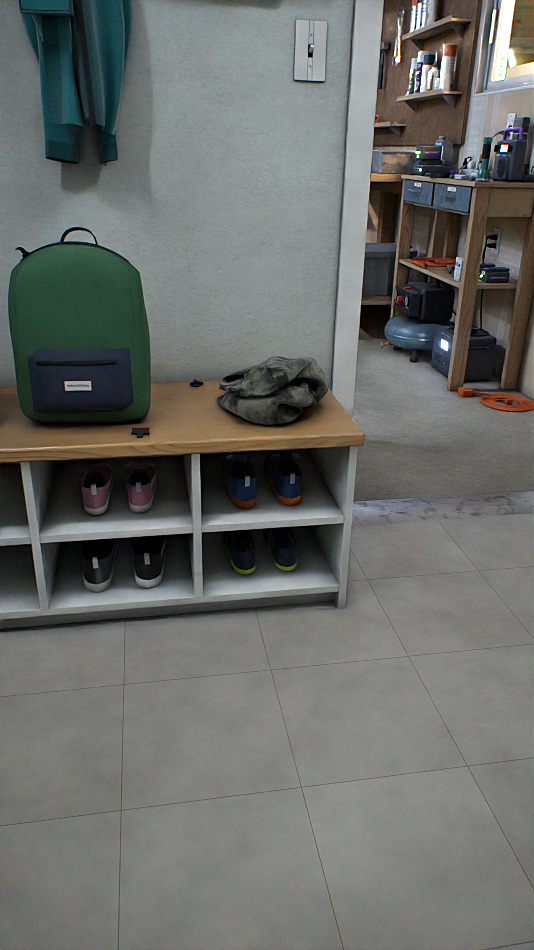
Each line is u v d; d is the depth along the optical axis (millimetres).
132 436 1450
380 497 2253
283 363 1533
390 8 4625
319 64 1559
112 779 1223
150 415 1566
